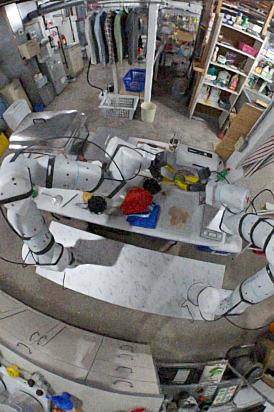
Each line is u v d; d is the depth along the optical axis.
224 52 1.243
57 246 0.571
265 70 1.161
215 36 0.981
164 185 1.052
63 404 0.376
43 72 2.053
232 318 1.356
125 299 0.881
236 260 1.596
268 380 0.685
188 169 1.100
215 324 1.346
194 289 0.727
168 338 1.311
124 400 0.458
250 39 0.895
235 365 1.020
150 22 0.965
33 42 1.242
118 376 0.665
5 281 1.446
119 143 0.593
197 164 1.049
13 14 0.625
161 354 1.240
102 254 0.974
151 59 1.461
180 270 0.944
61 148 0.864
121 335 1.324
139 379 0.660
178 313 0.848
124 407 0.433
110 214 0.955
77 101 2.530
